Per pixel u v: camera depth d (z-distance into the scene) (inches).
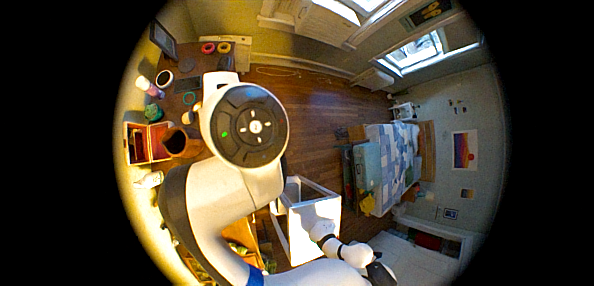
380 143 62.67
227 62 19.41
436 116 82.88
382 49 51.42
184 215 2.84
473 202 50.27
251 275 3.34
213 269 2.58
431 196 81.16
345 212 76.90
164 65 12.93
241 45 34.03
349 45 48.01
